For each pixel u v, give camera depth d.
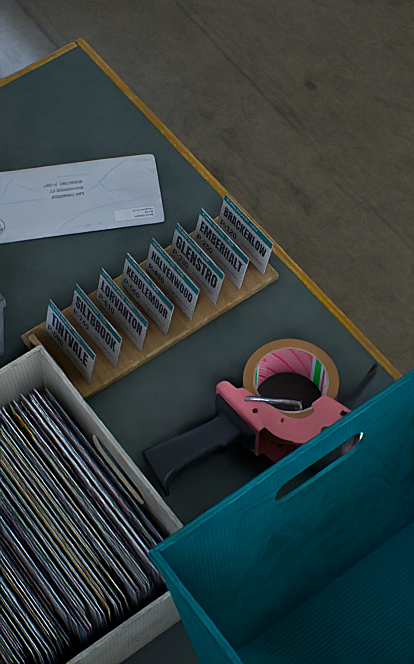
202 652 1.157
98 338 1.447
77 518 1.255
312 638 1.282
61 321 1.428
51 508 1.255
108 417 1.421
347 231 2.535
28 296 1.506
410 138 2.655
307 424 1.344
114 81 1.680
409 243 2.518
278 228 2.541
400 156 2.631
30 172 1.598
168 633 1.293
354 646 1.277
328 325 1.479
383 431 1.145
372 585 1.310
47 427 1.301
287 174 2.611
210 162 2.630
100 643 1.165
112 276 1.519
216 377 1.445
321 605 1.300
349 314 2.434
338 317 1.485
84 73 1.687
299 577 1.249
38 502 1.261
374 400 1.097
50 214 1.562
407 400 1.133
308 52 2.784
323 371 1.389
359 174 2.608
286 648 1.277
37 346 1.330
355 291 2.461
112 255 1.535
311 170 2.616
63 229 1.552
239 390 1.365
